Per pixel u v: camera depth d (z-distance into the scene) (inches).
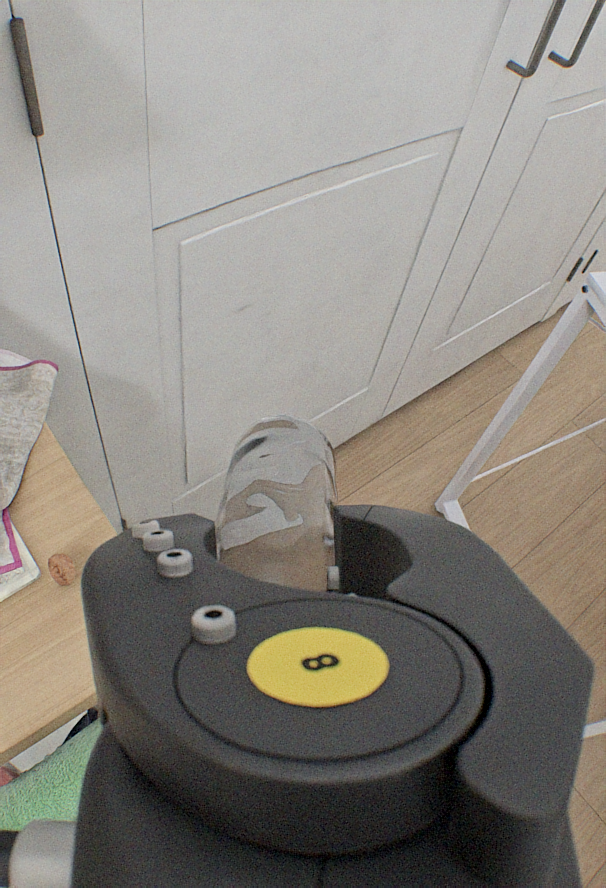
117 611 3.65
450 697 2.76
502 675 2.91
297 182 28.84
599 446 65.91
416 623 3.46
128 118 20.31
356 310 42.28
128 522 43.89
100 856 2.44
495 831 2.14
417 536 4.84
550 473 63.01
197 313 31.39
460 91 30.74
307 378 45.36
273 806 2.33
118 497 40.24
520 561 57.03
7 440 15.92
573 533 59.44
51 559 13.25
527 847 2.09
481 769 2.29
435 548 4.55
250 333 36.00
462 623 3.44
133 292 27.17
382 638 3.31
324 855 2.39
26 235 21.06
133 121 20.53
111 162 21.27
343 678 2.93
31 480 15.76
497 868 2.16
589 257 68.36
